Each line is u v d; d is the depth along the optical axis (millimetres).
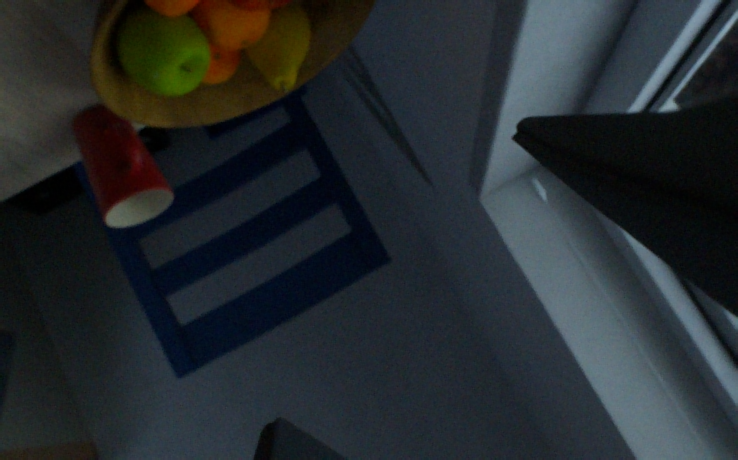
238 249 1222
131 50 609
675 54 604
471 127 803
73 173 1870
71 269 1848
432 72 844
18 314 1707
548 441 1581
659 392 884
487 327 1570
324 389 1728
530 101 692
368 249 1188
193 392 1748
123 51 615
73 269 1848
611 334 906
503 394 1696
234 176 1238
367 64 1274
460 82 750
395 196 1836
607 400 886
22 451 1432
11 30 615
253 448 1706
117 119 768
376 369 1731
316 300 1199
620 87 693
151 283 1204
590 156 54
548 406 1320
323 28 747
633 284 919
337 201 1202
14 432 1439
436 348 1733
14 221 1892
